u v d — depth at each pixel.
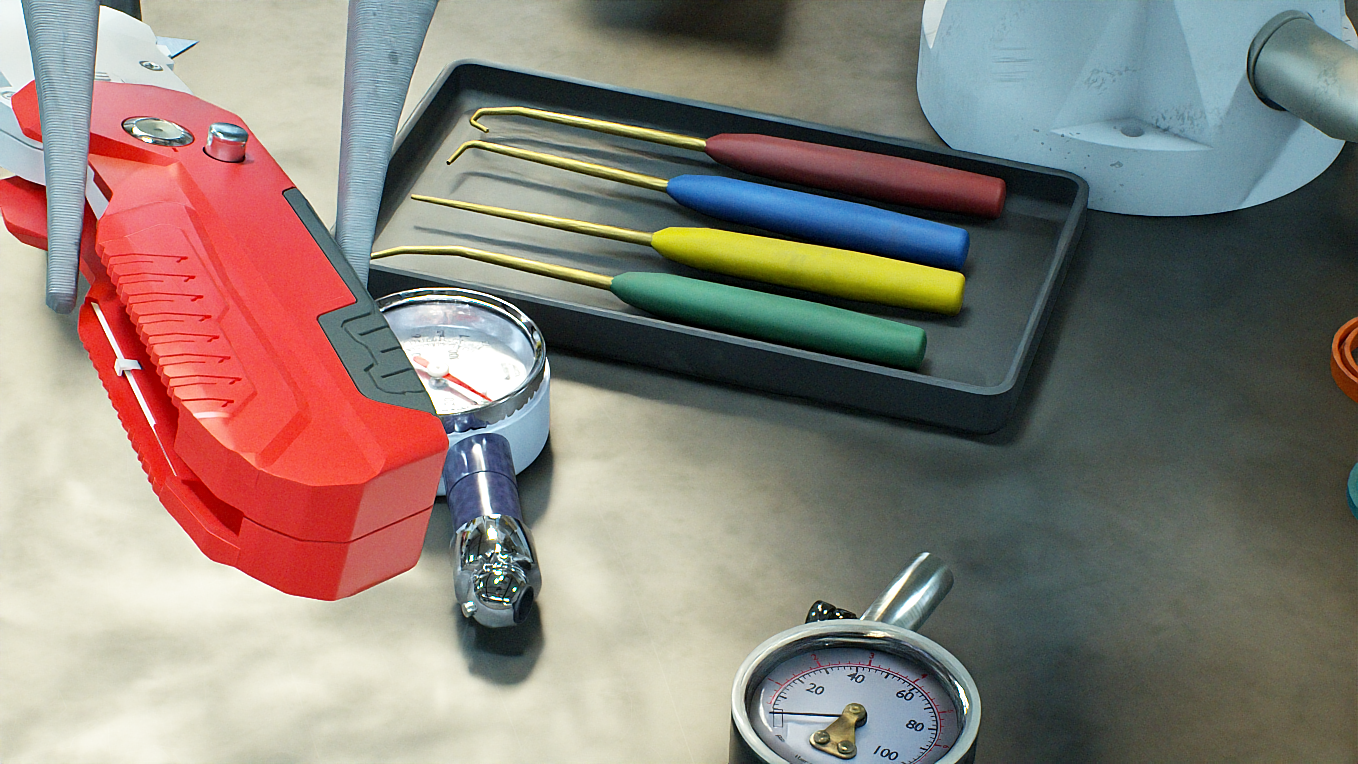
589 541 0.850
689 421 0.891
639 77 1.025
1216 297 0.944
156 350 0.443
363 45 0.490
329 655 0.813
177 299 0.456
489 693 0.804
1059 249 0.931
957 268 0.940
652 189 0.962
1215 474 0.880
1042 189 0.966
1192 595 0.841
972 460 0.882
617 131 0.983
